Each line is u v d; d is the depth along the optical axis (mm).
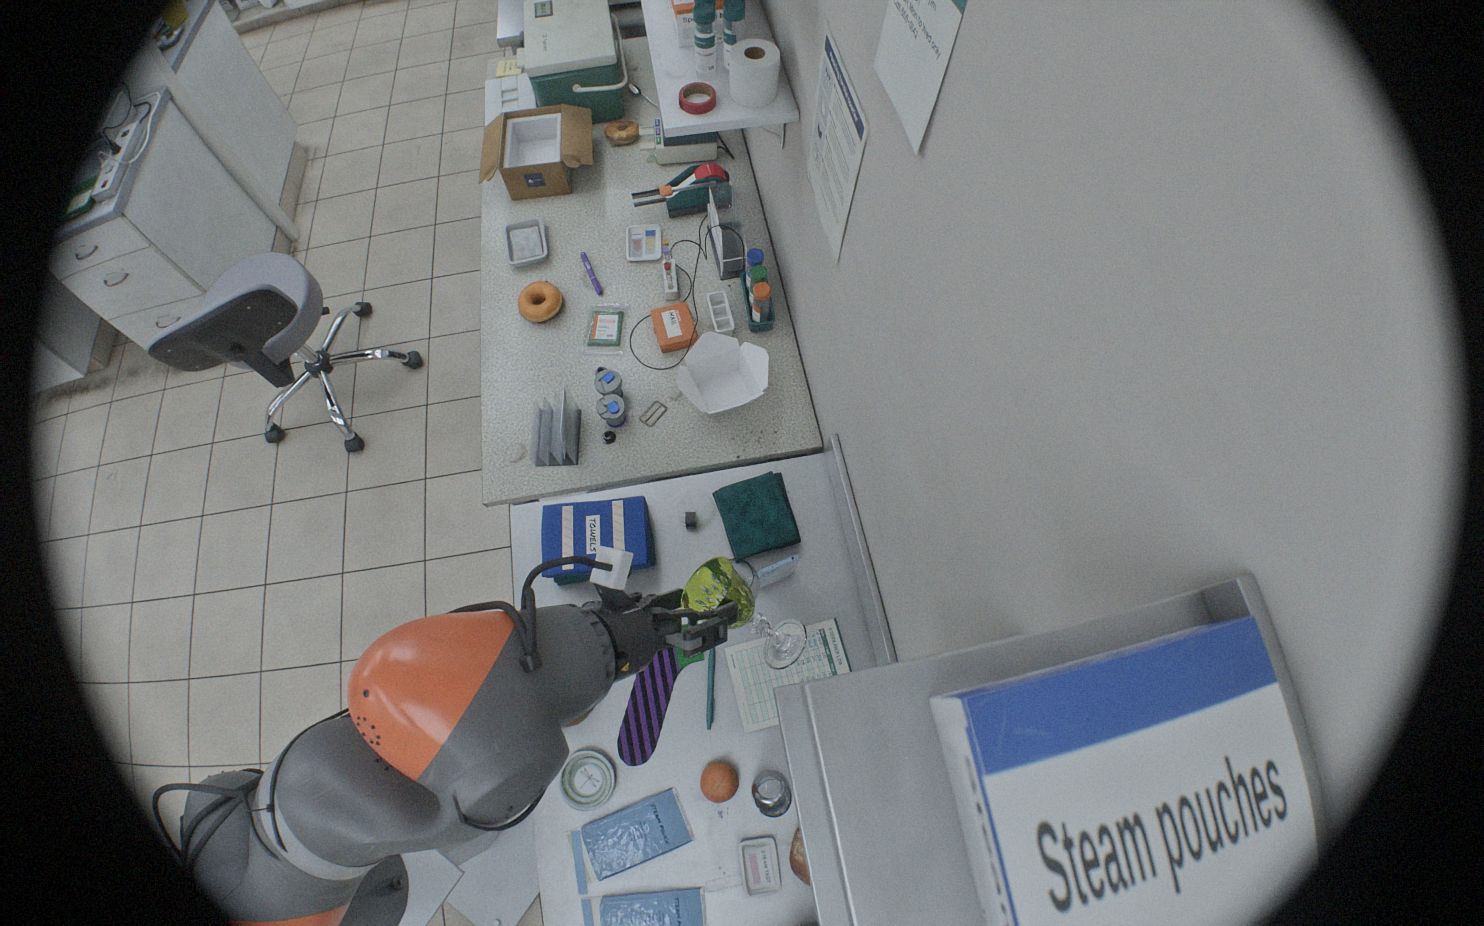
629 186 1606
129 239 1693
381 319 2443
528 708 446
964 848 268
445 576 2037
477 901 1640
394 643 430
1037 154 419
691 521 1174
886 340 812
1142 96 311
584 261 1489
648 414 1343
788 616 1138
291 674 1891
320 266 2553
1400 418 203
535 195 1579
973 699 250
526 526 1199
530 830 1727
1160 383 343
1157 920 213
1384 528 215
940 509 722
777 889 948
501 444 1310
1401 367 200
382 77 3065
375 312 2457
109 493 2119
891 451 870
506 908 1636
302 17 3340
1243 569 298
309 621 1963
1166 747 241
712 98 1027
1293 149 230
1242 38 239
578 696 505
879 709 293
